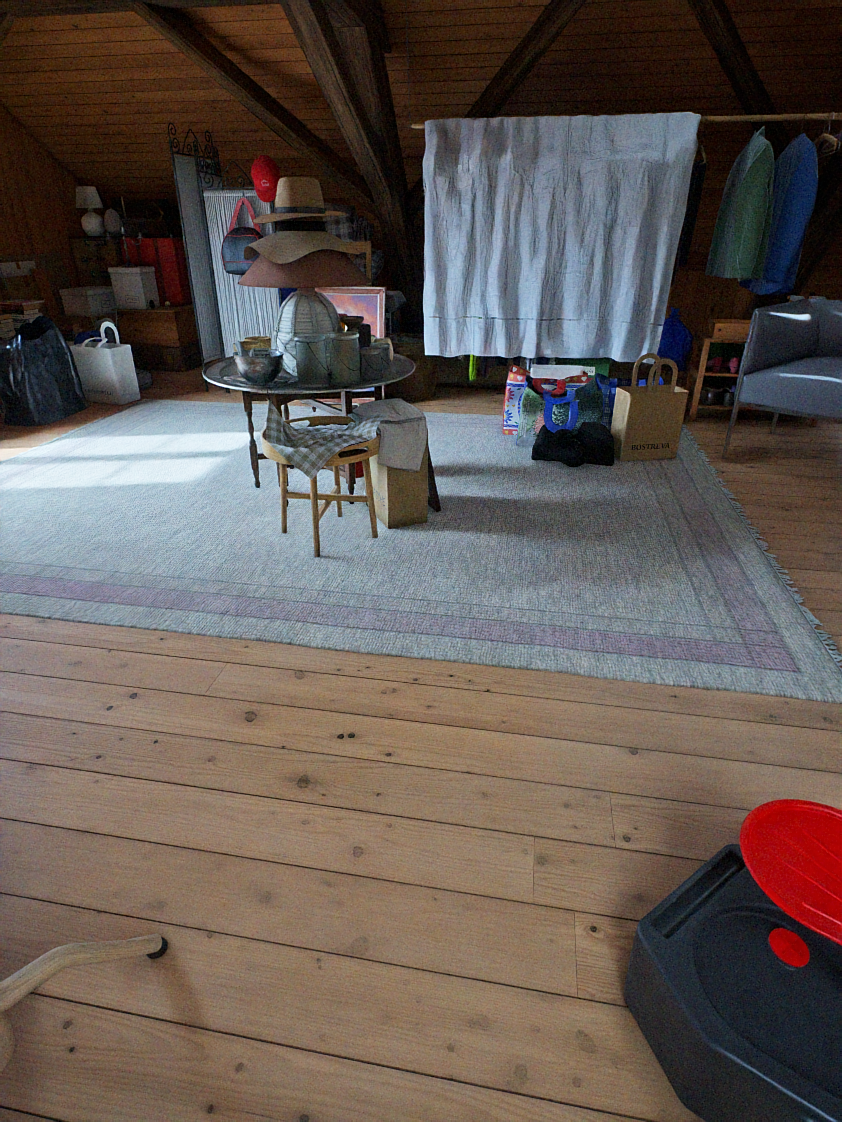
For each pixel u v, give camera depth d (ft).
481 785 4.569
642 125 11.090
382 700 5.387
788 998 2.875
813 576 7.288
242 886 3.873
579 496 9.366
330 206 15.407
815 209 13.773
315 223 7.677
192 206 13.888
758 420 13.068
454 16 11.848
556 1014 3.245
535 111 13.882
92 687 5.536
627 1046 3.119
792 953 3.011
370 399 14.011
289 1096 2.941
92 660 5.878
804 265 14.898
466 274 12.095
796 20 11.312
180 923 3.668
